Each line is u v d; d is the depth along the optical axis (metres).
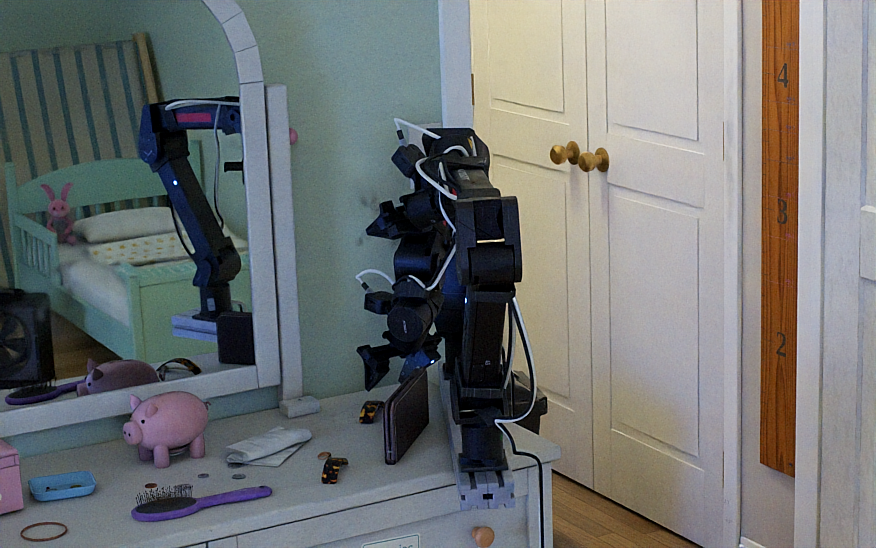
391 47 3.097
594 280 4.689
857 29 3.484
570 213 4.755
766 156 3.971
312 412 3.043
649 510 4.613
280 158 2.971
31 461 2.854
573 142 4.676
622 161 4.498
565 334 4.856
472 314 2.496
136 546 2.504
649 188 4.412
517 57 4.871
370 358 2.896
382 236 2.807
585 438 4.839
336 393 3.167
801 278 3.811
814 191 3.718
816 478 3.842
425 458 2.805
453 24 3.133
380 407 3.051
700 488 4.399
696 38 4.162
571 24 4.613
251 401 3.086
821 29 3.626
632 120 4.436
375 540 2.718
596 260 4.668
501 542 2.836
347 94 3.072
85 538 2.525
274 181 2.973
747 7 3.979
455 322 3.033
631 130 4.453
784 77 3.878
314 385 3.142
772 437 4.093
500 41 4.937
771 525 4.168
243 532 2.586
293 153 3.041
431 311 2.857
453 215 2.747
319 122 3.055
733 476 4.248
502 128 4.992
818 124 3.676
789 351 3.996
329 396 3.161
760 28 3.950
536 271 4.943
